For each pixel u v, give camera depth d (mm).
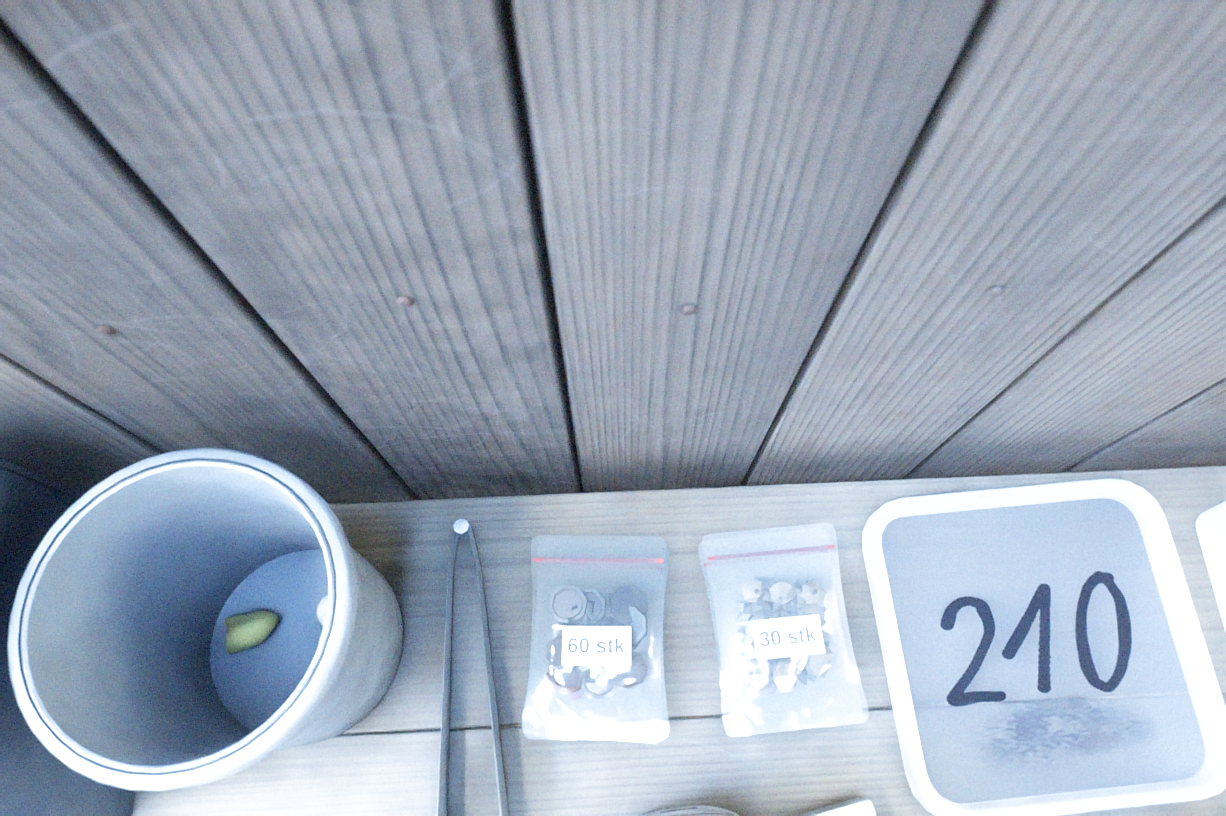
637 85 238
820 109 251
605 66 231
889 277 350
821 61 233
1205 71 244
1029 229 320
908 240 324
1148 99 254
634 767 523
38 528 438
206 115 241
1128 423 550
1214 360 454
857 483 584
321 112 242
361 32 215
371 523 572
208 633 536
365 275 328
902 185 294
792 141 265
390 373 417
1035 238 326
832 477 638
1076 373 463
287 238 302
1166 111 260
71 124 243
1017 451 599
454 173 271
